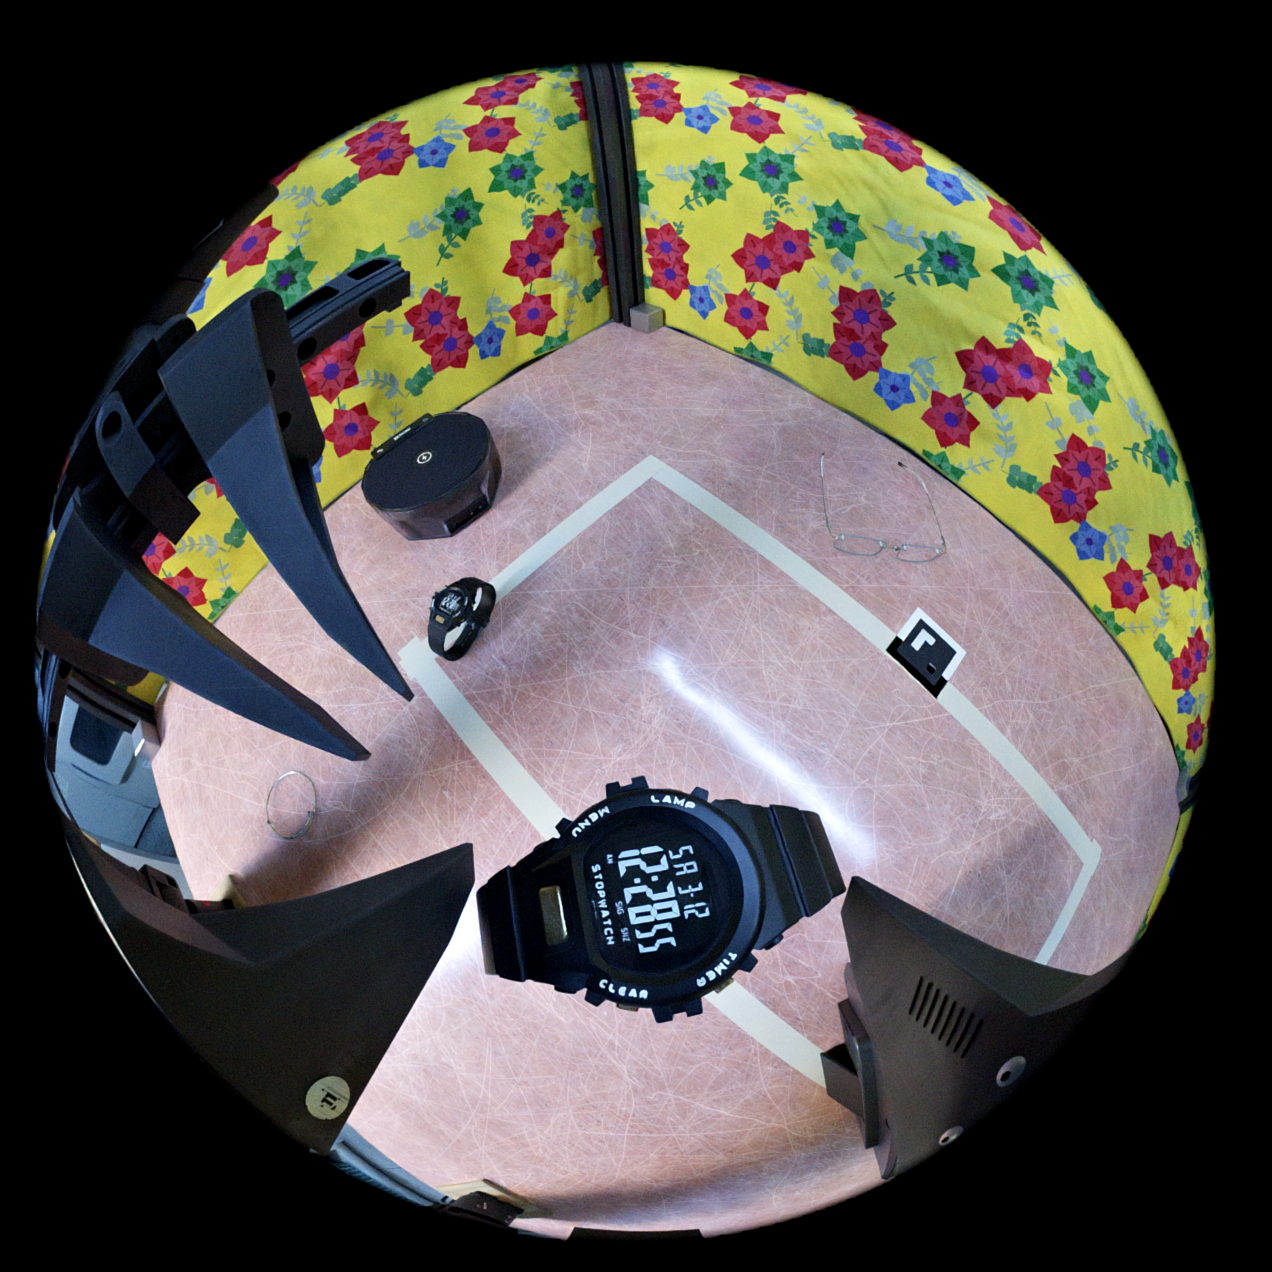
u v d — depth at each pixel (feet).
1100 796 0.960
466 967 0.995
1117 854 0.847
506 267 1.503
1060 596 1.270
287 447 0.288
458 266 1.344
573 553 1.470
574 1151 0.737
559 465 1.642
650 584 1.401
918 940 0.178
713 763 1.173
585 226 1.533
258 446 0.190
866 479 1.523
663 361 1.888
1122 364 0.465
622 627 1.350
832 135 0.633
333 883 1.094
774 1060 0.837
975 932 0.894
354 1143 2.211
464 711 1.282
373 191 0.823
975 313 0.931
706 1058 0.860
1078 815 0.958
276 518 0.196
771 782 1.139
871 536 1.419
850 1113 0.711
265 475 0.193
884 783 1.105
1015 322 0.818
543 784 1.184
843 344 1.432
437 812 1.170
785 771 1.147
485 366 1.811
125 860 1.721
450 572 1.484
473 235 1.280
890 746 1.143
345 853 1.130
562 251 1.570
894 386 1.428
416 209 1.011
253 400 0.184
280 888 1.085
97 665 0.175
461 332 1.593
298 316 0.253
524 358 1.959
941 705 1.171
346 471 1.666
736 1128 0.747
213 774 1.249
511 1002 0.953
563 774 1.191
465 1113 0.795
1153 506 0.706
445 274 1.332
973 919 0.912
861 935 0.232
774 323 1.623
